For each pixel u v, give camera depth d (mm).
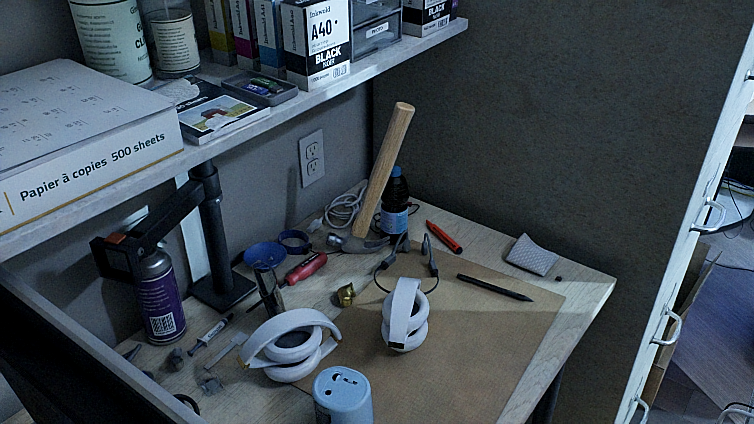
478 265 1190
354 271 1181
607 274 1209
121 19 755
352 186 1471
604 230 1169
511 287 1137
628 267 1174
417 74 1271
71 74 736
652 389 1761
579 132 1109
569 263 1200
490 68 1161
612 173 1106
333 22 831
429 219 1324
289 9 796
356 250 1218
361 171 1480
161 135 673
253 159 1165
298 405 925
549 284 1149
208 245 1059
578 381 1384
